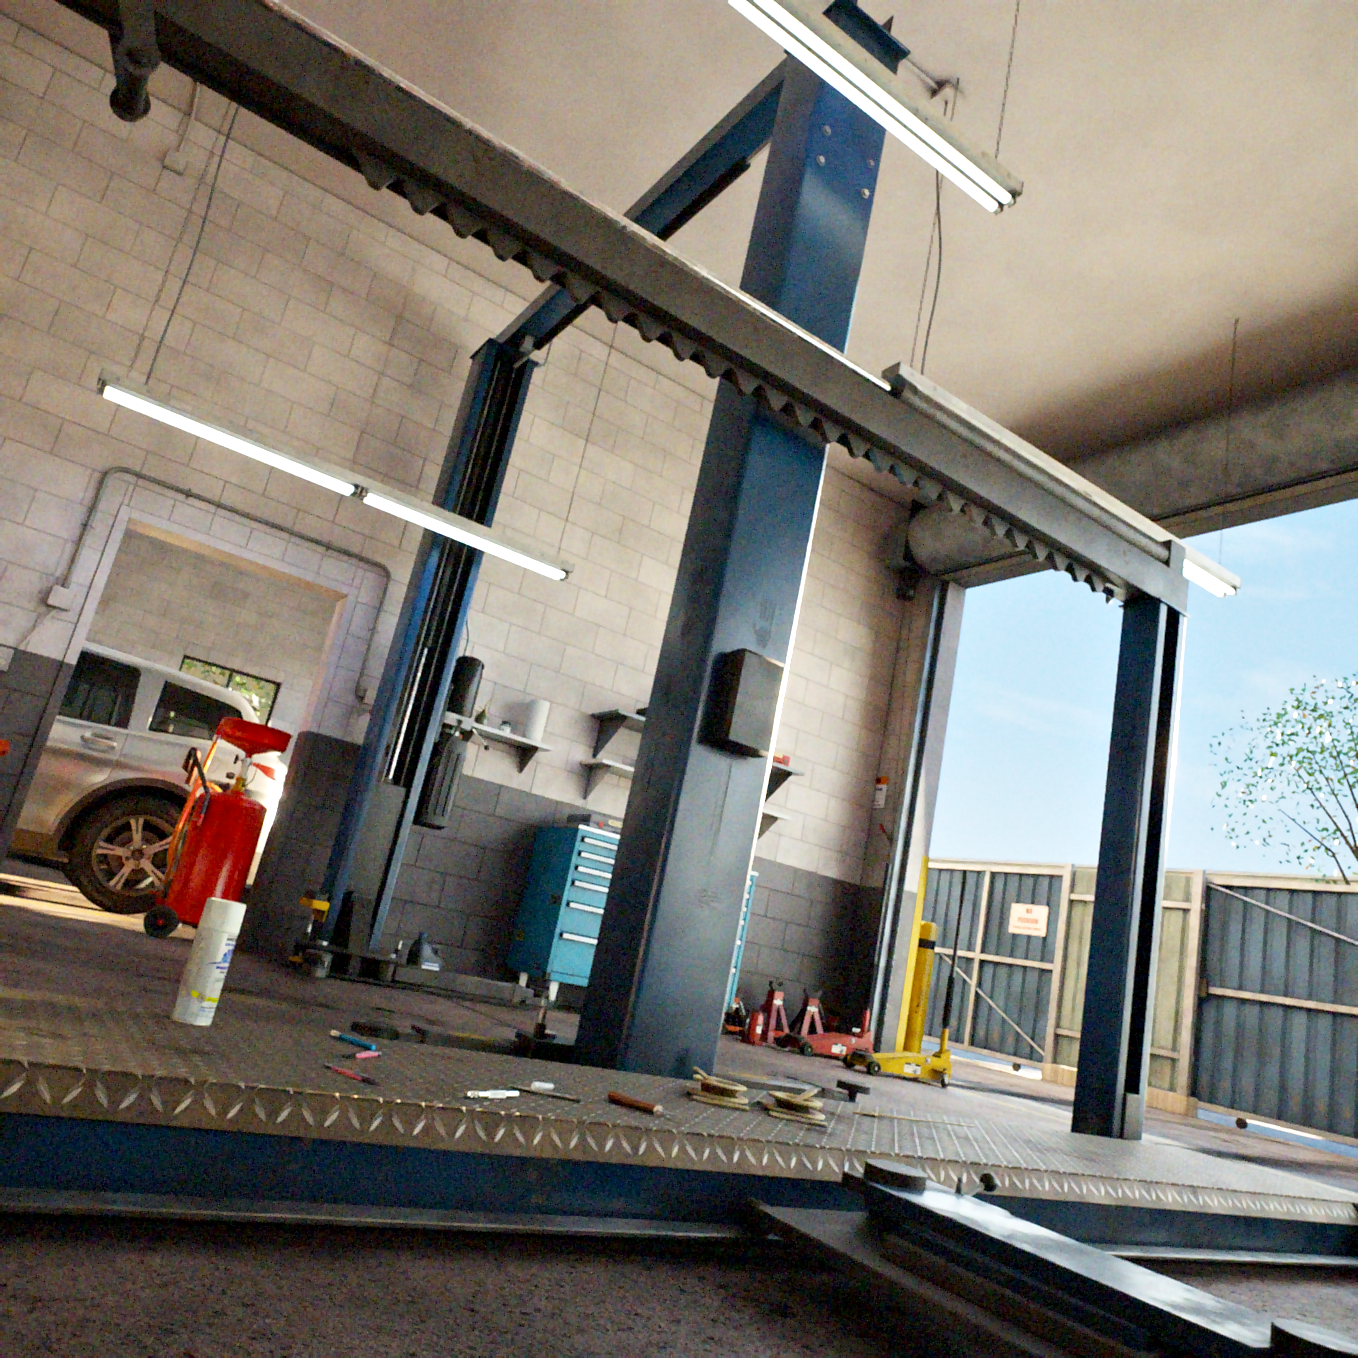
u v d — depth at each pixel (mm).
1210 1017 8979
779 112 3639
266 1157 1324
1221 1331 1143
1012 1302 1287
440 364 6451
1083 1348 1199
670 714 2982
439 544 5734
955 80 4562
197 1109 1295
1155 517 6526
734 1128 1828
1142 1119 3501
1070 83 4461
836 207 3409
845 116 3478
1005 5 4179
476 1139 1481
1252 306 5533
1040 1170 2151
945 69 4518
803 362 3019
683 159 4493
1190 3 4018
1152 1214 2289
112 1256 1145
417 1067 1768
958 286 5850
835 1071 5756
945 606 8059
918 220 5420
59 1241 1156
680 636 3073
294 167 6018
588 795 6657
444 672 5673
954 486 3372
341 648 5923
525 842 6434
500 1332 1160
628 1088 2054
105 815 6268
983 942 11220
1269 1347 1120
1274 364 5946
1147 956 3672
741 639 3009
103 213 5485
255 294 5875
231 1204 1259
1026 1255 1344
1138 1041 3604
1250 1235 2484
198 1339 992
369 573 6069
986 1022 10859
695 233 5867
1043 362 6359
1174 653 3953
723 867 2892
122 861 6346
